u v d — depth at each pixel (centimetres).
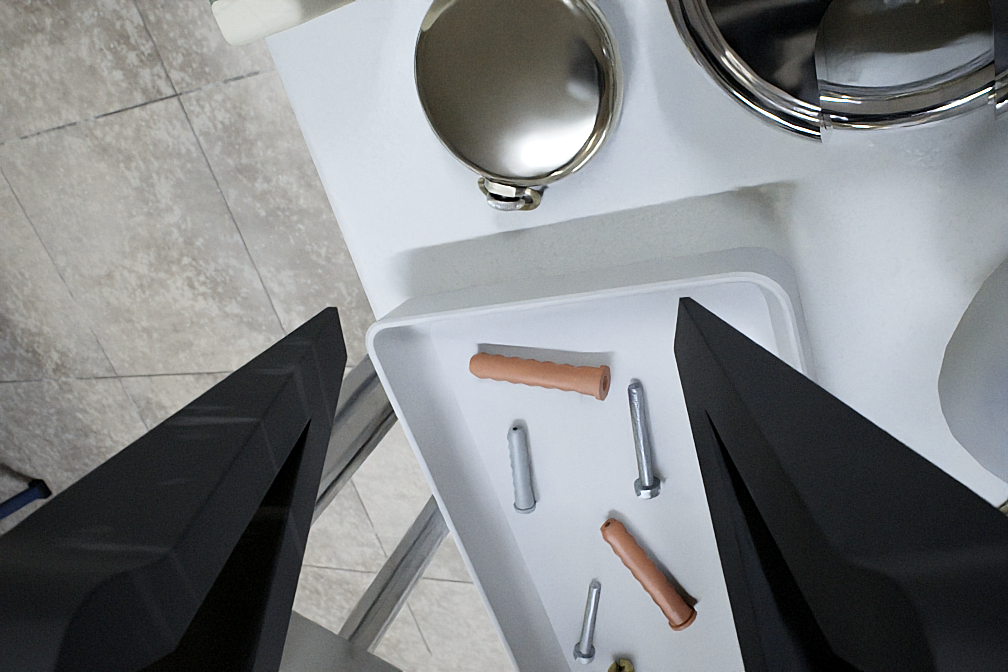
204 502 9.1
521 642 29.6
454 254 24.0
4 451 195.2
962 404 15.6
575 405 24.6
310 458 12.3
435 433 26.3
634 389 23.0
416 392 25.7
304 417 12.0
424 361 25.8
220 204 127.0
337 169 24.1
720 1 15.6
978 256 18.4
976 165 17.4
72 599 7.1
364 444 61.0
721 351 11.4
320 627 47.2
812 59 15.5
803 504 8.6
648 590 26.2
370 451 62.1
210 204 127.8
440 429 26.5
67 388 170.5
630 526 26.2
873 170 18.3
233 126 118.2
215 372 148.8
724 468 11.5
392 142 22.9
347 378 62.2
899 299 19.5
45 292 156.5
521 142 19.9
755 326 20.9
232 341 142.3
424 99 20.4
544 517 27.5
